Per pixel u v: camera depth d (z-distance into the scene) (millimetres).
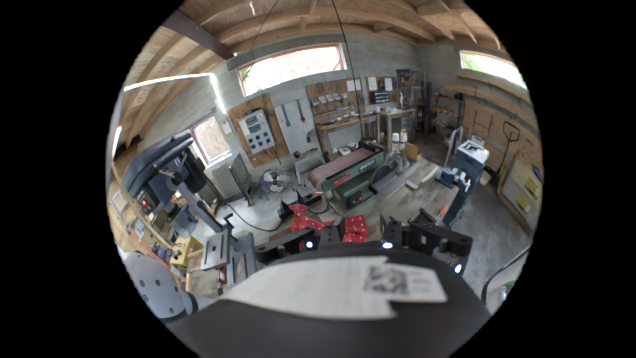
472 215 928
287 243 81
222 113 1742
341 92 2206
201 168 428
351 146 2553
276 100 1980
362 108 2487
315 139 2478
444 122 2151
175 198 1492
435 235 55
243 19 630
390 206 634
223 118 1794
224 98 1624
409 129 2407
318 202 789
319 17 1124
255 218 1920
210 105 1571
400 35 1601
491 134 1015
